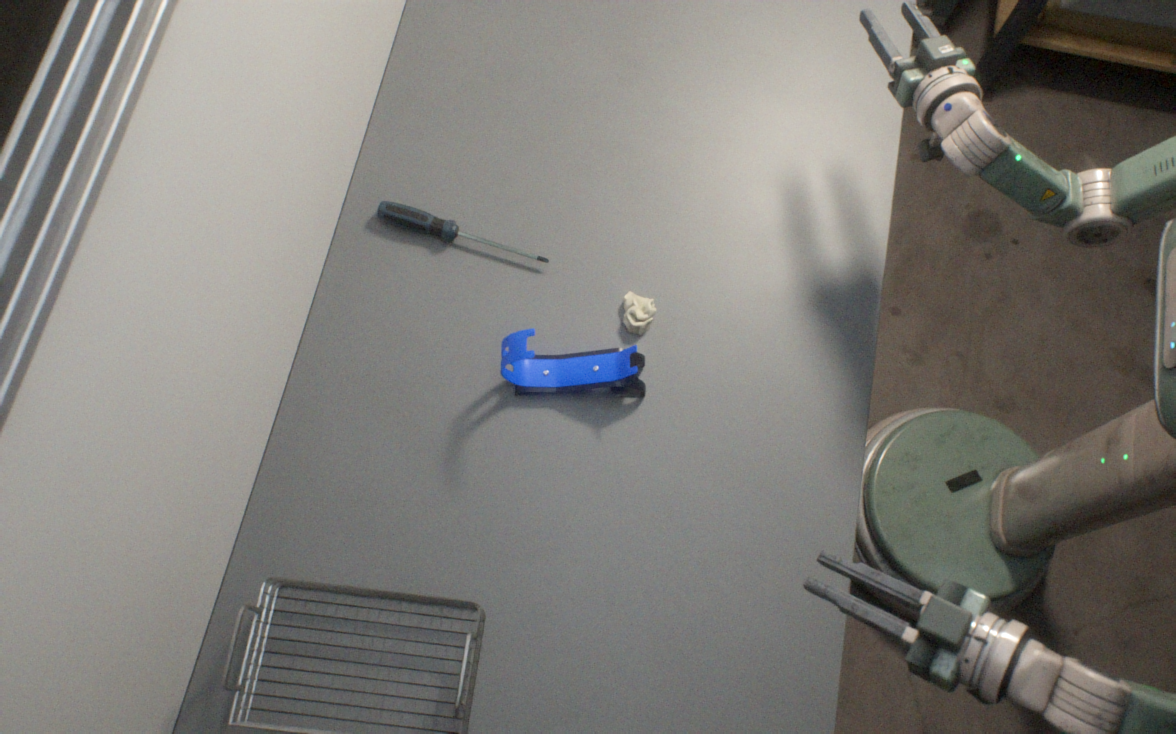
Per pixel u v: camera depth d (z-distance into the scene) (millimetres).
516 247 1279
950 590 842
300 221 1151
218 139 908
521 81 1359
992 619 816
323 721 1088
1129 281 2149
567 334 1243
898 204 2190
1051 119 2274
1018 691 789
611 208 1302
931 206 2191
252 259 1036
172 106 817
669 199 1309
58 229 630
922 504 1790
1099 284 2144
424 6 1393
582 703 1103
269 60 985
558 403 1213
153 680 1003
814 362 1243
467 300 1253
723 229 1298
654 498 1180
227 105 913
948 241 2165
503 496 1174
